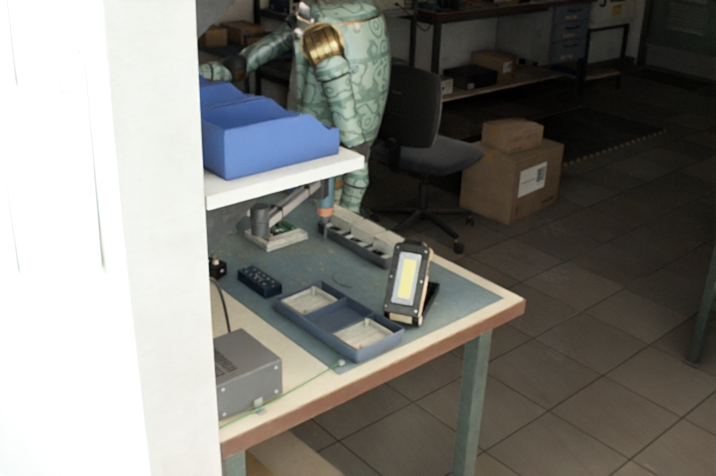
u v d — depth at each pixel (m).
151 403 1.112
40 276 1.349
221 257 1.810
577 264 3.799
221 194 1.073
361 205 4.395
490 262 3.799
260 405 1.310
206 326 1.131
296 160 1.180
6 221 1.430
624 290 3.570
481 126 5.803
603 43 7.623
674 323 3.309
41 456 1.733
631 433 2.641
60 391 1.443
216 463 1.236
